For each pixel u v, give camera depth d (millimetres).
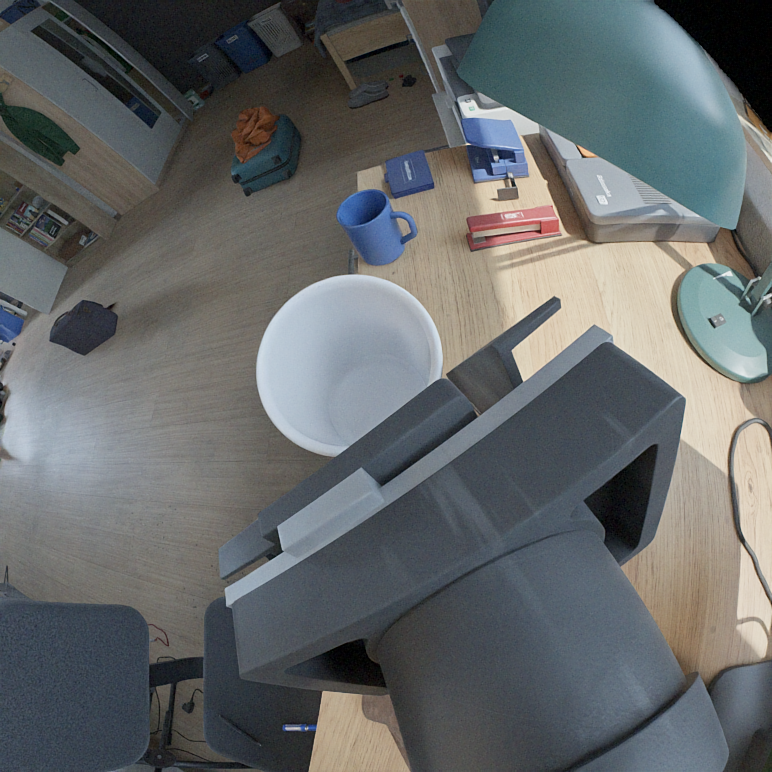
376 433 76
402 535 65
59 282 3541
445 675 51
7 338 4143
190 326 1990
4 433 3399
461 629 53
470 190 475
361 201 494
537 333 390
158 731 1468
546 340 382
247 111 1698
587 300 355
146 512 1823
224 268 1963
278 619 75
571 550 51
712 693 174
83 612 681
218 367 1778
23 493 2766
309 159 1833
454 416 69
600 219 312
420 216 519
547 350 379
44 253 3347
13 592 2295
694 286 251
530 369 389
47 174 2498
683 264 273
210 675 851
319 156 1793
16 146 2190
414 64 1576
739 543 203
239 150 1800
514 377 73
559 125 74
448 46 506
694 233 245
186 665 934
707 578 222
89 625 682
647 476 53
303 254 1657
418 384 223
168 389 1954
